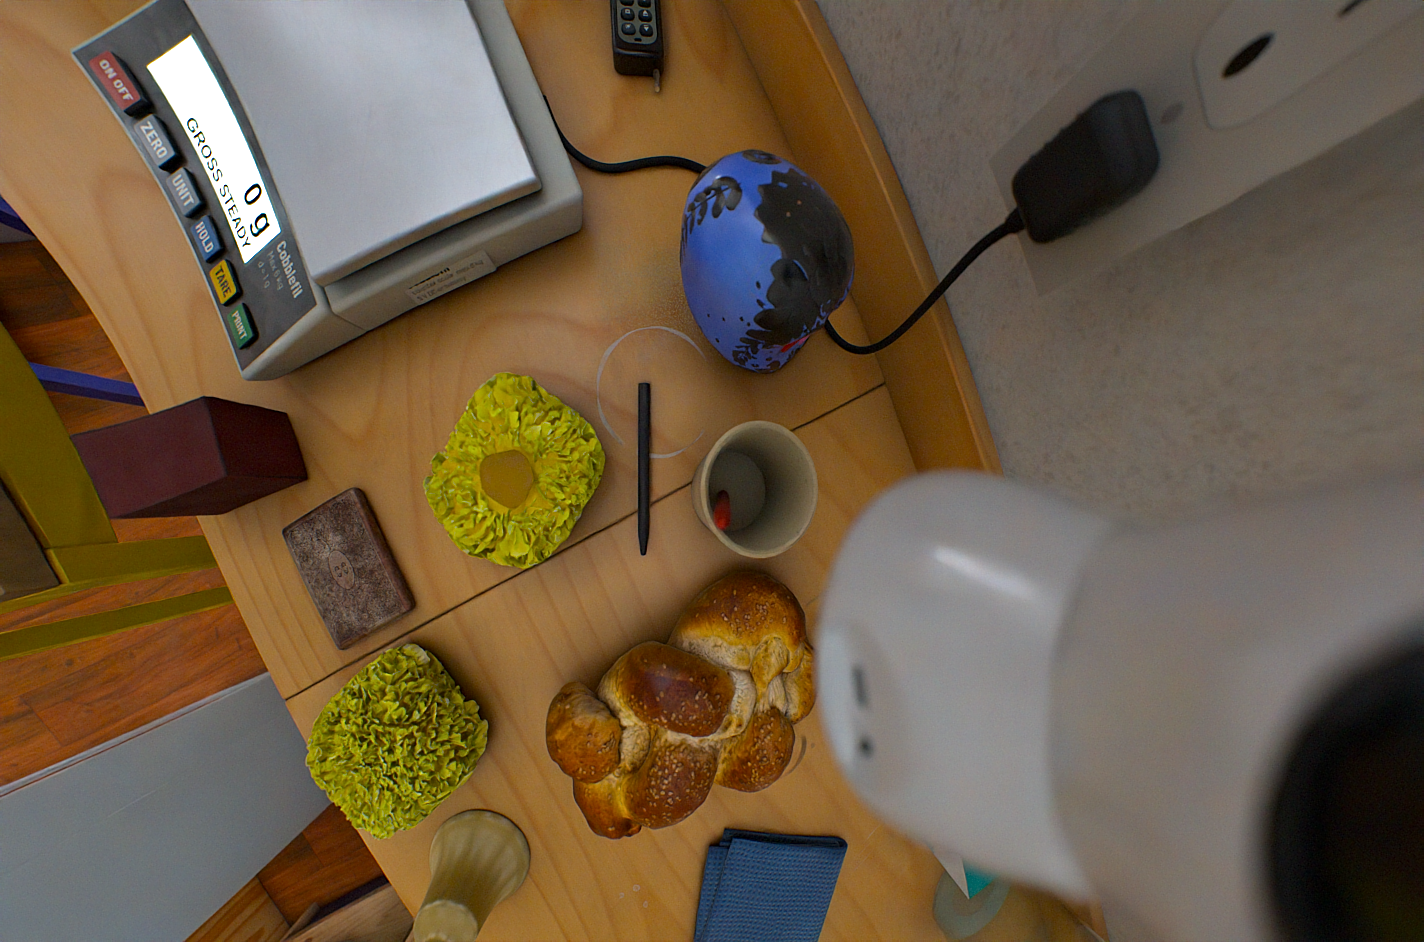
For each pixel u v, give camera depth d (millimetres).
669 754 198
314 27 158
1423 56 68
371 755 173
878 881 303
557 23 236
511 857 231
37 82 182
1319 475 106
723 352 221
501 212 196
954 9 146
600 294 249
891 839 304
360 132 164
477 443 182
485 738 221
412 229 173
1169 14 84
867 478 291
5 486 191
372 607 216
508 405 183
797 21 208
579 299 246
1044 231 121
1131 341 143
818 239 160
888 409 293
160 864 494
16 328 798
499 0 191
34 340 803
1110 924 276
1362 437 97
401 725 186
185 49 161
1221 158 86
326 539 210
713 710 194
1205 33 81
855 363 287
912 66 177
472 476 182
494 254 213
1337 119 73
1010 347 200
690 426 263
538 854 246
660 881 264
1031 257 145
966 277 208
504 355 237
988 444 231
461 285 218
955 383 227
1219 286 110
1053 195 113
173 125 166
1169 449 144
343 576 212
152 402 192
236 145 165
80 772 462
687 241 180
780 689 226
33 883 425
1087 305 154
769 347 196
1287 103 76
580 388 247
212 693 894
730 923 265
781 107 260
